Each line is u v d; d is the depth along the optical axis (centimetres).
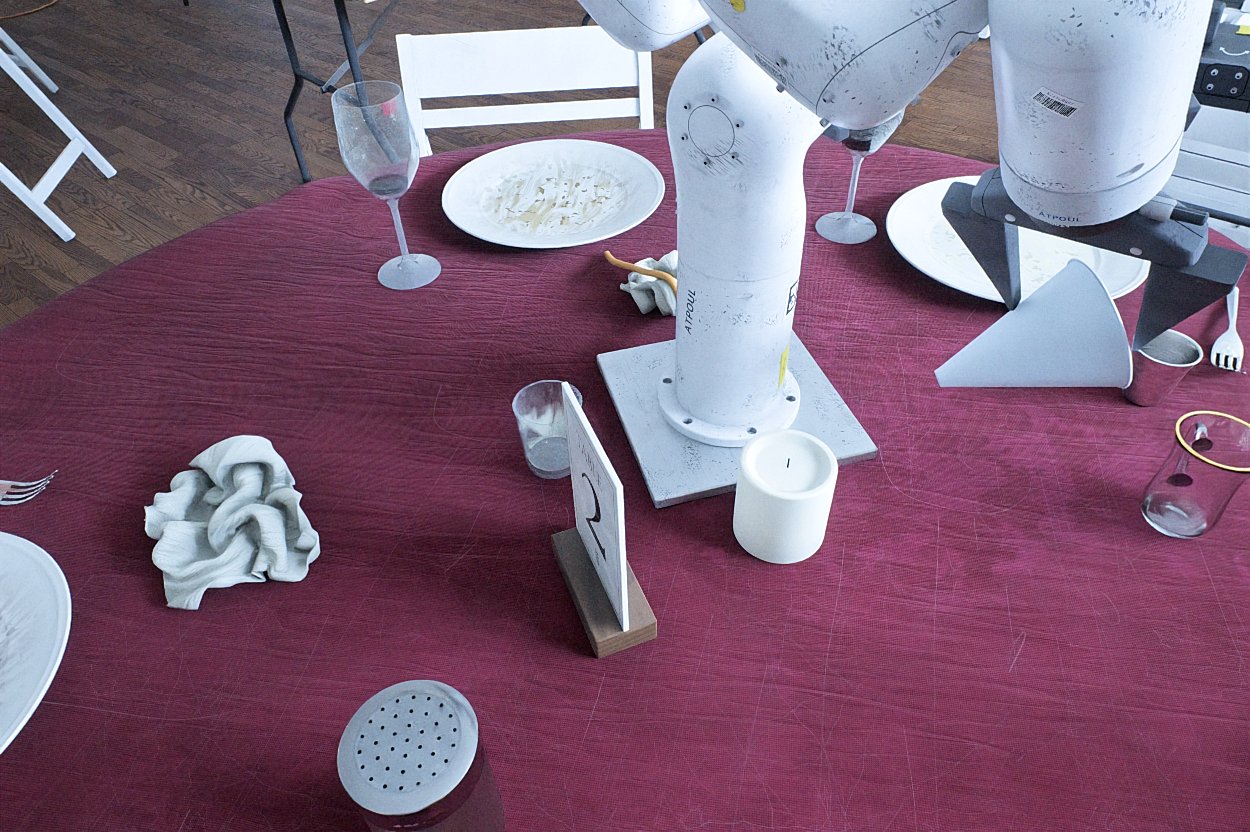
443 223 100.2
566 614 59.1
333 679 55.9
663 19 52.0
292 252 96.1
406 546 64.0
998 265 53.4
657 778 50.4
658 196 98.8
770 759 51.0
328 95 327.4
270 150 292.1
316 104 321.1
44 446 73.4
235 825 49.0
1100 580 60.0
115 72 352.3
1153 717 52.3
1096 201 37.3
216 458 66.0
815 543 61.4
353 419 74.9
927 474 68.0
